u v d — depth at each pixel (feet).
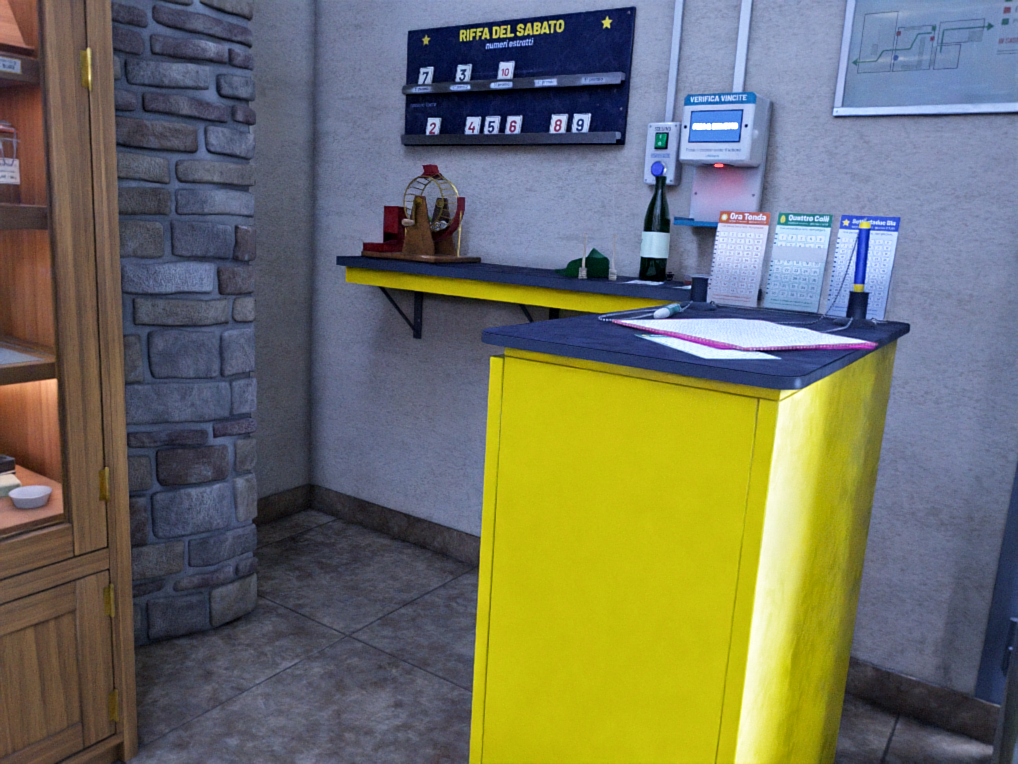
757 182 6.270
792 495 2.610
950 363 5.771
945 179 5.642
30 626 4.576
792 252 4.137
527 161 7.517
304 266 9.212
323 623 7.106
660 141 6.592
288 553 8.513
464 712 5.939
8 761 4.567
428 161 8.166
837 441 3.100
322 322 9.330
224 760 5.278
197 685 6.086
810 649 3.305
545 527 2.805
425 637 6.966
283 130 8.678
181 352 6.289
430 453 8.657
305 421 9.591
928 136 5.666
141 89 5.850
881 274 3.904
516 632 2.937
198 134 6.100
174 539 6.575
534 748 2.960
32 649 4.606
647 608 2.620
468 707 6.002
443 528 8.657
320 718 5.772
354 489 9.389
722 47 6.383
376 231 8.682
